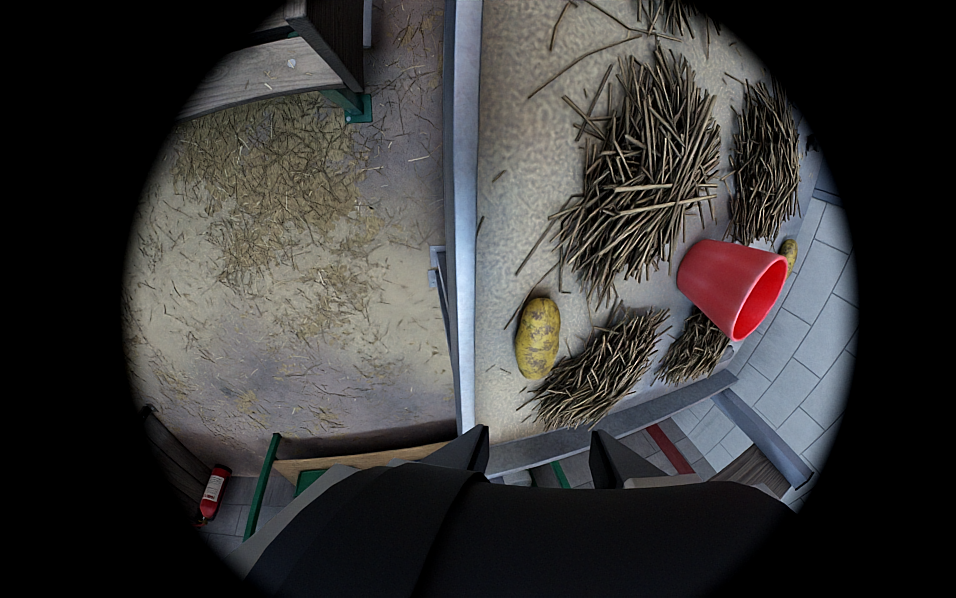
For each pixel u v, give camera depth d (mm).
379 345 1155
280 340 995
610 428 405
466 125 114
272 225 758
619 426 407
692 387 481
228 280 793
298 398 1192
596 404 286
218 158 577
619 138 169
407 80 651
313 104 606
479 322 238
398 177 810
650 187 150
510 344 264
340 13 177
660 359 379
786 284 1171
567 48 132
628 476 55
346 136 692
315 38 150
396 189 830
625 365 281
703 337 321
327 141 680
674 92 152
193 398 993
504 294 228
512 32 121
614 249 197
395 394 1354
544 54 132
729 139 196
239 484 1390
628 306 266
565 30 125
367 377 1236
